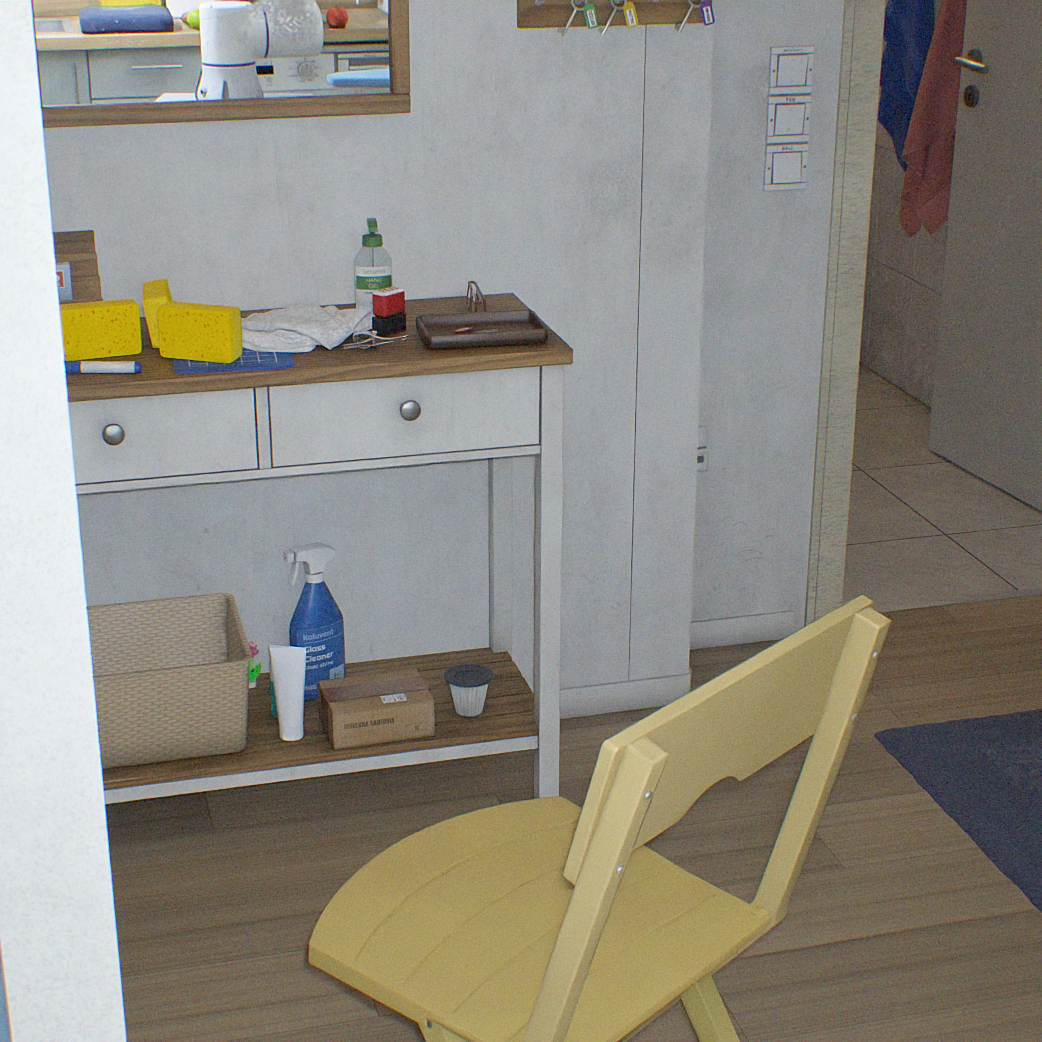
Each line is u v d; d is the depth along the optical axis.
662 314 3.224
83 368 2.681
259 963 2.729
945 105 4.779
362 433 2.789
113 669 3.128
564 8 2.971
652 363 3.252
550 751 3.072
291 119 2.936
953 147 4.840
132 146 2.887
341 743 2.981
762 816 3.124
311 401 2.750
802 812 2.015
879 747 3.351
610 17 2.983
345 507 3.197
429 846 2.177
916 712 3.479
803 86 3.367
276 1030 2.581
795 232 3.475
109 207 2.911
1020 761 3.292
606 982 1.964
